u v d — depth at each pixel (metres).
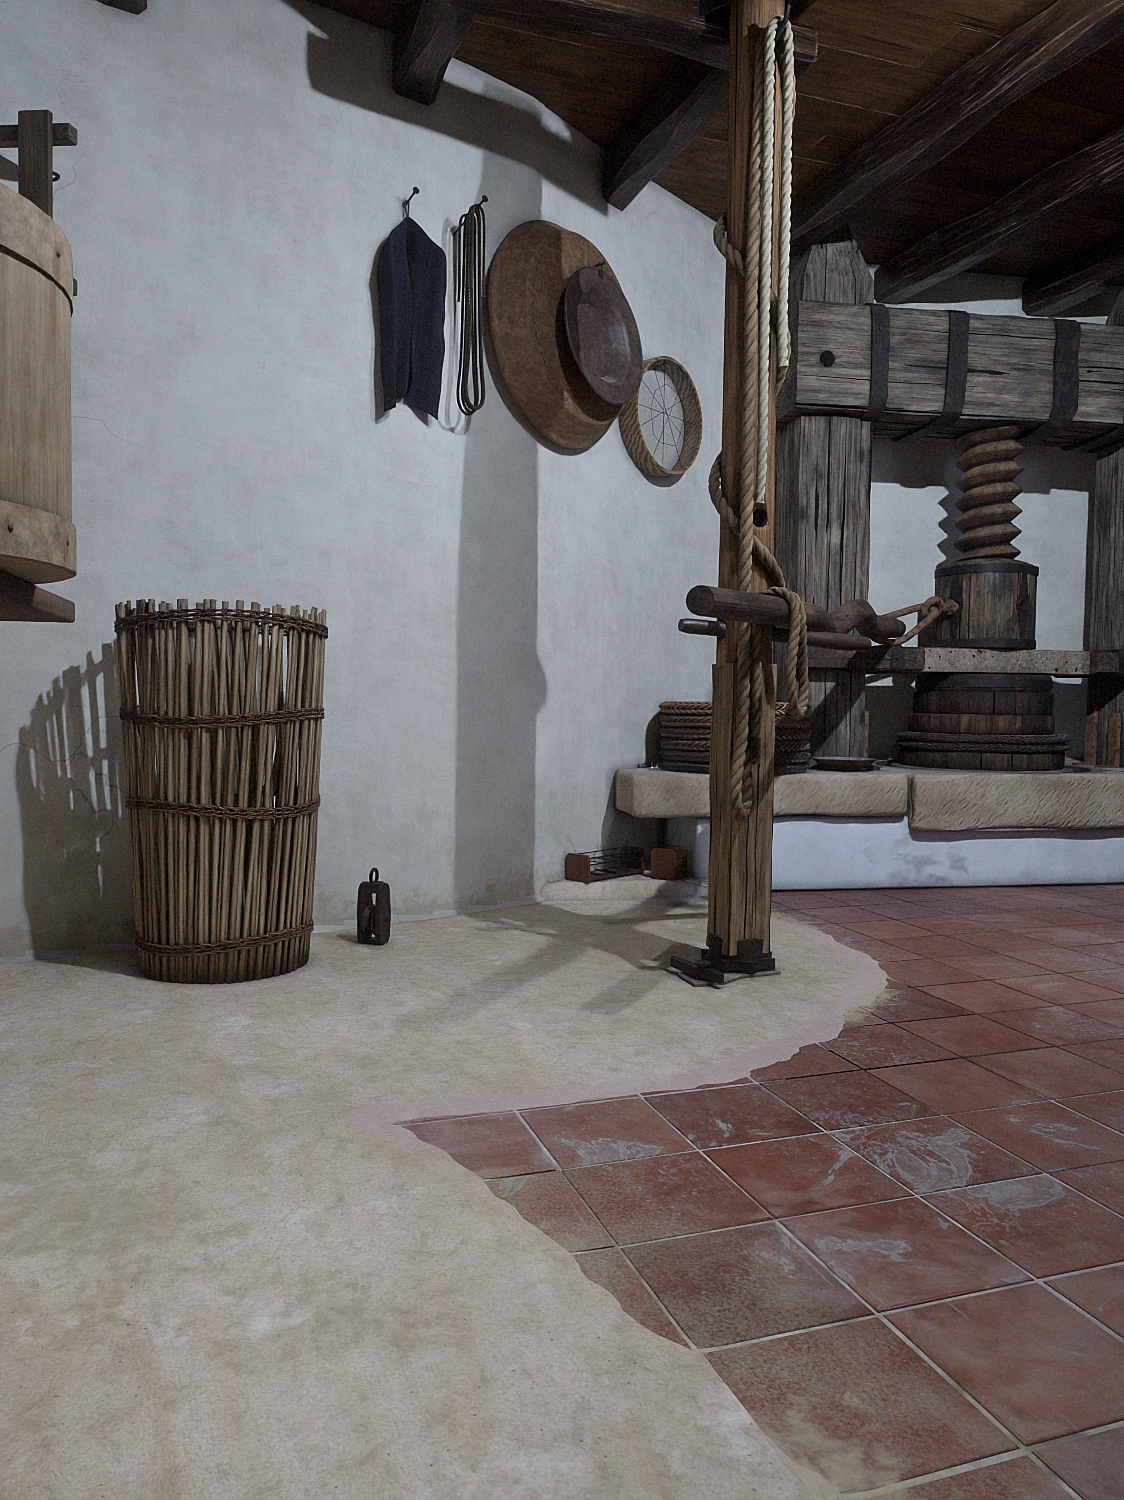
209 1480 1.021
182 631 2.659
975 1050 2.314
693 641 4.710
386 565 3.463
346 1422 1.103
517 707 3.823
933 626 5.288
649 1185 1.655
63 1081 2.062
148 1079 2.080
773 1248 1.469
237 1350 1.224
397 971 2.911
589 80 3.627
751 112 2.784
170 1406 1.127
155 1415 1.112
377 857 3.501
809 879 4.212
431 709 3.586
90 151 2.977
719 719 2.923
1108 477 4.926
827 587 4.546
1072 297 5.029
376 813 3.491
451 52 3.176
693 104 3.436
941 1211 1.585
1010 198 4.315
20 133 2.722
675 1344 1.248
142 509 3.095
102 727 3.074
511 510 3.764
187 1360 1.205
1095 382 4.598
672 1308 1.322
